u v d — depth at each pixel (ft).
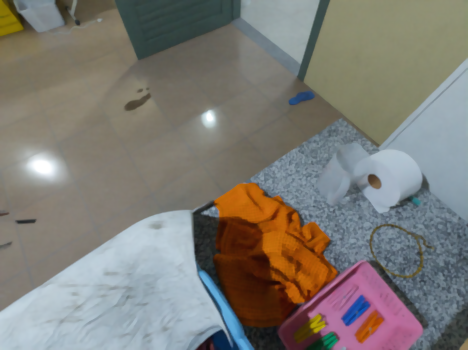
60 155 5.718
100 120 6.239
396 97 4.950
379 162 1.846
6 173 5.479
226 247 1.883
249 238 1.905
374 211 2.081
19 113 6.335
